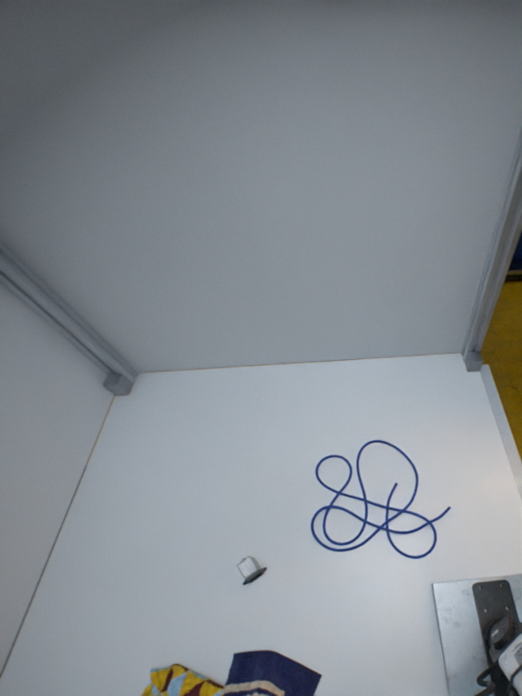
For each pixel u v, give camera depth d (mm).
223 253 549
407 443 684
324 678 480
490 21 359
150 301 612
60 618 513
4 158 418
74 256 529
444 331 751
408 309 687
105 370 708
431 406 733
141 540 575
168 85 377
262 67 372
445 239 565
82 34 340
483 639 491
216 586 540
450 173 481
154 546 571
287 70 376
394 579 550
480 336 732
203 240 527
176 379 761
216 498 617
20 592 511
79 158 425
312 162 453
